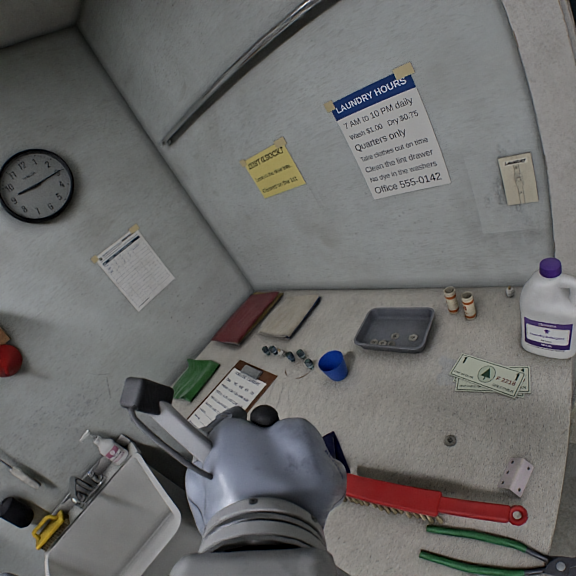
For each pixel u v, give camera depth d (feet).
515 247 1.997
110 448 3.085
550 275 1.312
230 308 4.694
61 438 2.907
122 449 3.215
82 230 3.238
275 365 3.127
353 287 3.520
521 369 1.629
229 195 3.698
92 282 3.320
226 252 4.672
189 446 0.485
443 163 1.953
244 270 4.768
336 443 1.998
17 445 2.543
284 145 2.692
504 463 1.275
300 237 3.475
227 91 2.592
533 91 1.253
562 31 0.957
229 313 4.679
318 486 0.435
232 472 0.430
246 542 0.305
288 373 2.919
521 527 0.978
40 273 2.897
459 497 1.276
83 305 3.236
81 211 3.224
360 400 2.215
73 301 3.155
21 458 2.548
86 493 2.868
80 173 3.195
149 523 3.157
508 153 1.616
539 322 1.479
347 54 1.794
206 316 4.403
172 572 0.242
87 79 3.142
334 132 2.317
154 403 0.479
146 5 2.257
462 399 1.744
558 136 1.314
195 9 2.079
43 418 2.796
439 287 2.744
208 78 2.589
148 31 2.495
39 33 2.582
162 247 3.965
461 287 2.578
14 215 2.599
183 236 4.182
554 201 1.564
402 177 2.236
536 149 1.478
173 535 2.027
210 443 0.499
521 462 1.177
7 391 2.555
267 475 0.428
